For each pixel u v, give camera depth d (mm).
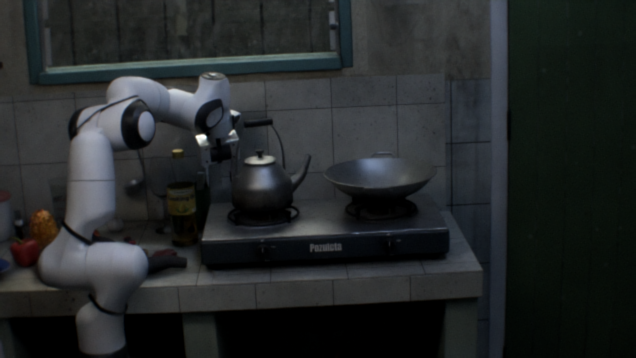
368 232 2562
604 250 3135
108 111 2211
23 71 2921
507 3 2920
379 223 2628
